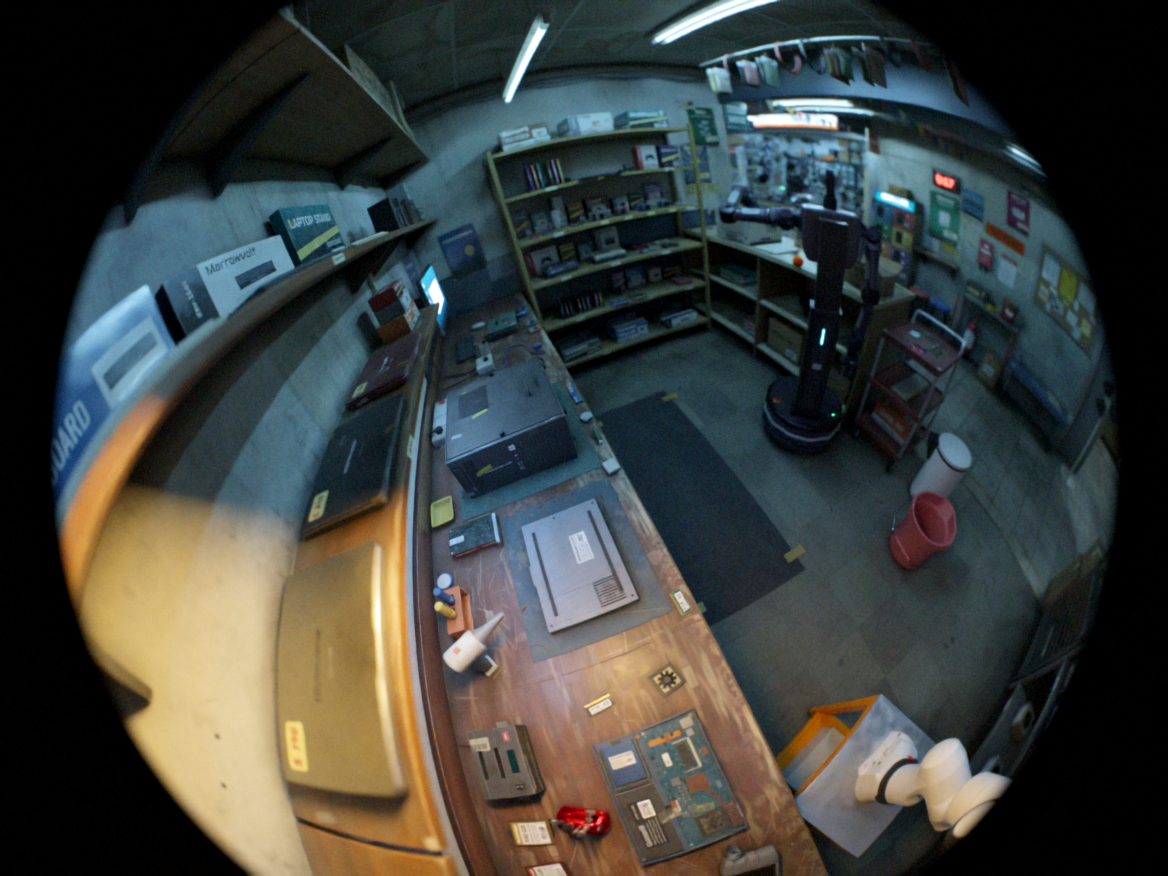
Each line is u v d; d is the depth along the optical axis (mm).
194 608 179
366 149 812
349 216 988
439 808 363
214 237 266
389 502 473
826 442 1676
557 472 1112
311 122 357
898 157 1466
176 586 161
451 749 539
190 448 247
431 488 1188
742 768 432
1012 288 932
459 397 1236
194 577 199
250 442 397
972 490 1173
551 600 787
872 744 414
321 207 667
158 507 164
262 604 314
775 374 2343
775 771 401
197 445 264
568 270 2298
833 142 3733
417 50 600
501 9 468
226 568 268
